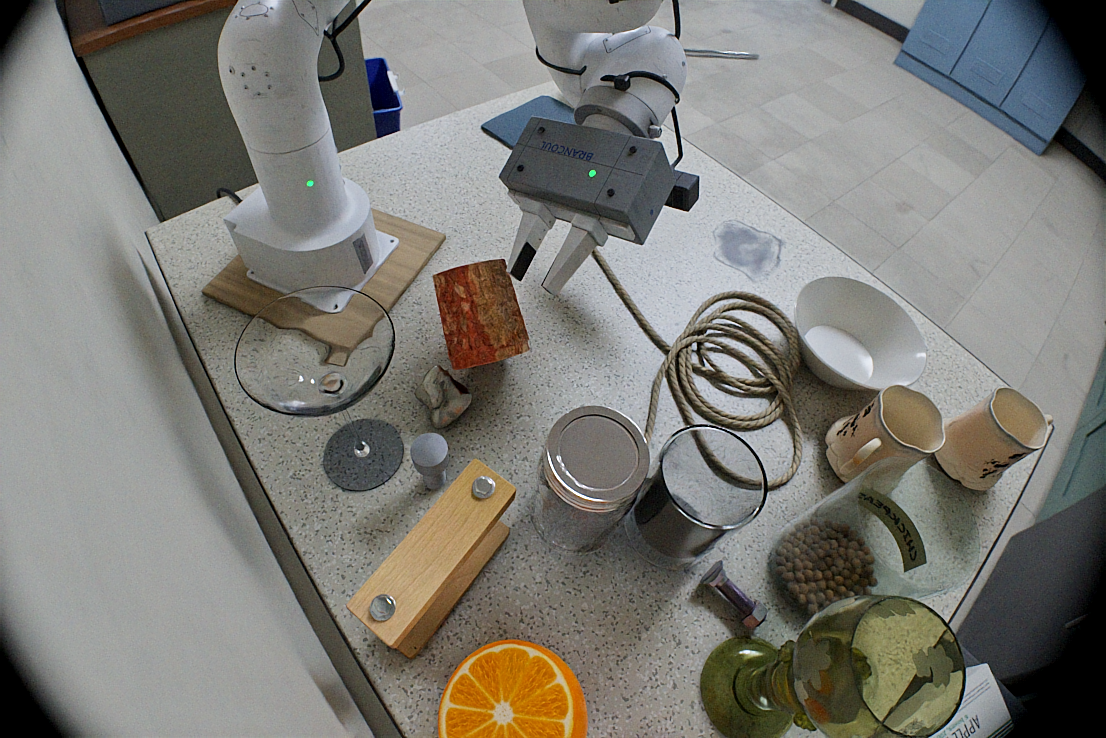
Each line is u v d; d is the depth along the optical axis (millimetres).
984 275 1854
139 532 203
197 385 566
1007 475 528
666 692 395
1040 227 2100
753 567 458
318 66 1318
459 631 411
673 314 621
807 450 530
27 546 120
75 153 503
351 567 432
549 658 342
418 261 626
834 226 1921
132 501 214
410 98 2181
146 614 168
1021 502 1315
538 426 522
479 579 435
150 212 1162
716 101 2377
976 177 2265
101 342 292
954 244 1942
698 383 567
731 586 429
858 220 1959
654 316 617
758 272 674
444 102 2180
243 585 306
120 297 406
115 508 193
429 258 636
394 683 385
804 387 575
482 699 334
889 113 2517
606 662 406
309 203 503
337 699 348
